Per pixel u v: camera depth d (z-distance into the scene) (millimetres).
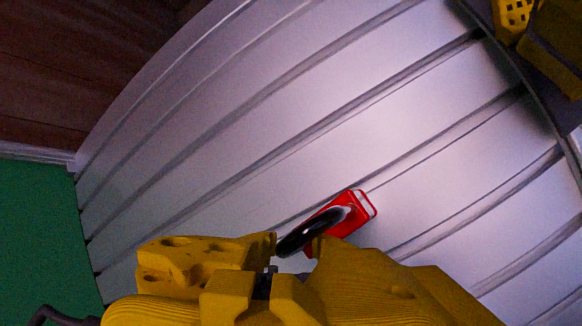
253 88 218
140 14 1048
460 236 144
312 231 92
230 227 216
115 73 733
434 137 158
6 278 192
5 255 204
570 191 110
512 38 106
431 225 154
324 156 188
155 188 259
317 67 196
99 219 308
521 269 123
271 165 218
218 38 242
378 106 175
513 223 129
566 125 97
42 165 310
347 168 181
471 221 143
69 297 260
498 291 127
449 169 152
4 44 367
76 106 544
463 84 150
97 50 690
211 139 232
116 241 286
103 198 306
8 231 221
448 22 155
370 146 175
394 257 172
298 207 193
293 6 210
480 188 142
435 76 159
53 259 267
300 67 207
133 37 915
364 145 177
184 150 246
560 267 107
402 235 161
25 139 380
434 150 167
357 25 185
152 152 266
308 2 205
